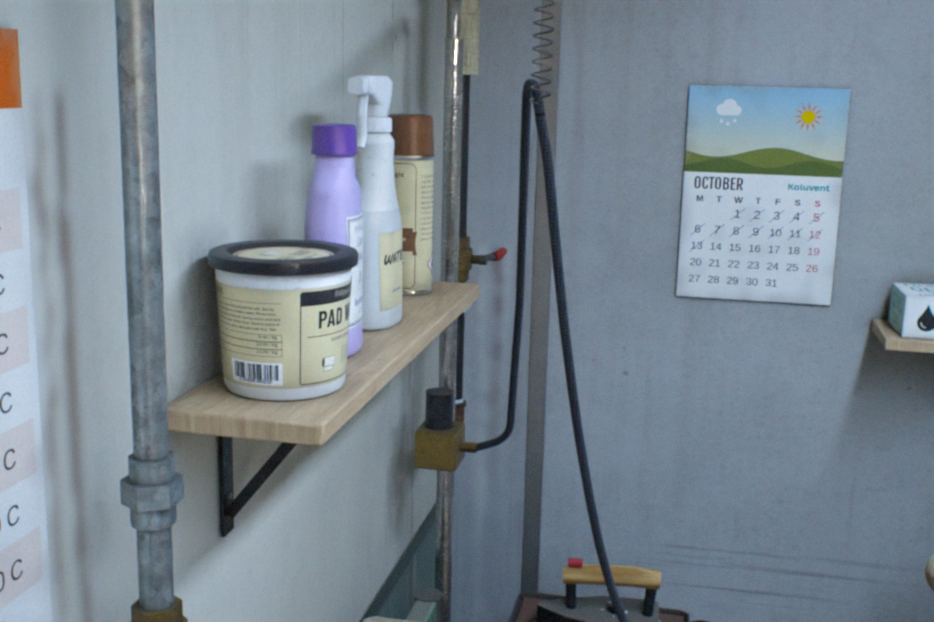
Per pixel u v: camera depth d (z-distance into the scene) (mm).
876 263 1828
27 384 741
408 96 1668
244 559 1150
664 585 2019
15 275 720
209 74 994
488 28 1888
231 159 1052
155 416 810
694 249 1883
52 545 793
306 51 1231
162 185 920
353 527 1533
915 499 1891
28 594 759
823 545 1941
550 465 2020
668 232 1891
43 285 761
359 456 1539
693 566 2000
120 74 760
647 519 2001
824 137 1802
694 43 1821
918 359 1844
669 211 1884
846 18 1764
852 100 1786
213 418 923
